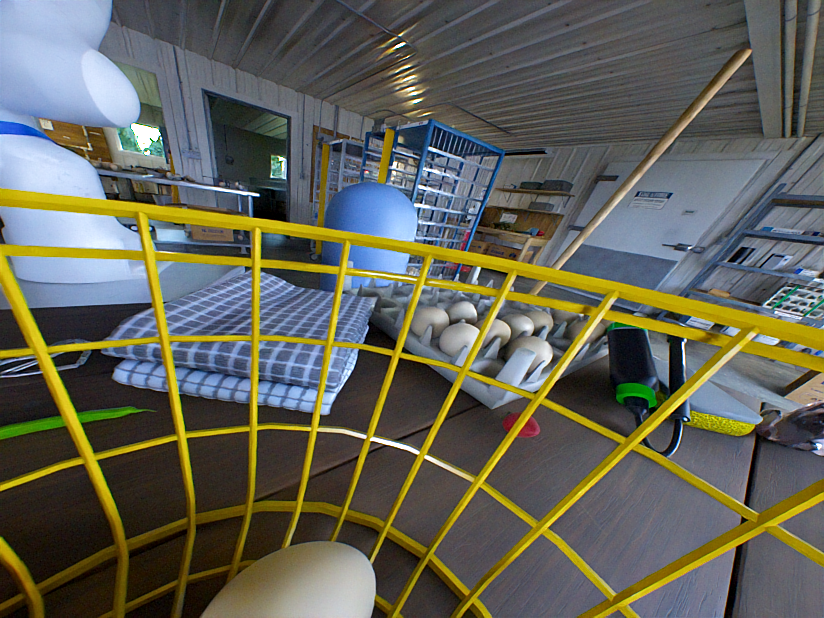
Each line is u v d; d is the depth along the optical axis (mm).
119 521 109
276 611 75
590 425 91
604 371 340
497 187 4852
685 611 123
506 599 117
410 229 1300
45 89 313
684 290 2830
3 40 286
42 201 72
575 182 3891
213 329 185
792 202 2461
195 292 221
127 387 195
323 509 136
